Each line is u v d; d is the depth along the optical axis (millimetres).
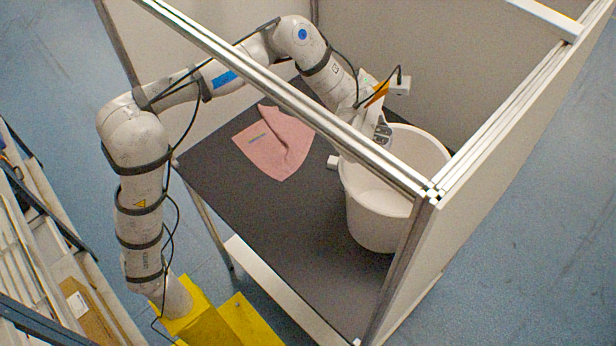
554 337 1746
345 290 1028
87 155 2498
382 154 385
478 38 964
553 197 2208
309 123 429
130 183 600
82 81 2947
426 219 372
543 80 445
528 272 1950
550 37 817
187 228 2166
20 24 3558
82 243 1955
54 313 1014
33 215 1652
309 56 674
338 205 1180
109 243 2120
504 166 616
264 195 1208
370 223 951
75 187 2349
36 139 2604
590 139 2461
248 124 1381
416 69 1191
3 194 1262
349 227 1103
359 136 399
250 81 472
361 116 782
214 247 2096
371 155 385
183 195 2294
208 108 1282
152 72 1040
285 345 1781
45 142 2583
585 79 2816
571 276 1921
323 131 421
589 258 1972
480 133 398
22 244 1142
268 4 1198
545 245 2033
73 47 3233
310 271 1062
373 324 723
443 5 980
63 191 2334
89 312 1279
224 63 495
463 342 1766
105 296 1819
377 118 818
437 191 360
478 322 1817
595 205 2163
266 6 1197
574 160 2362
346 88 731
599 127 2523
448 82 1128
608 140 2453
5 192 1267
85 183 2365
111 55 3124
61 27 3447
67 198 2303
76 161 2472
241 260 1806
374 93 677
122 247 749
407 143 1039
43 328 772
